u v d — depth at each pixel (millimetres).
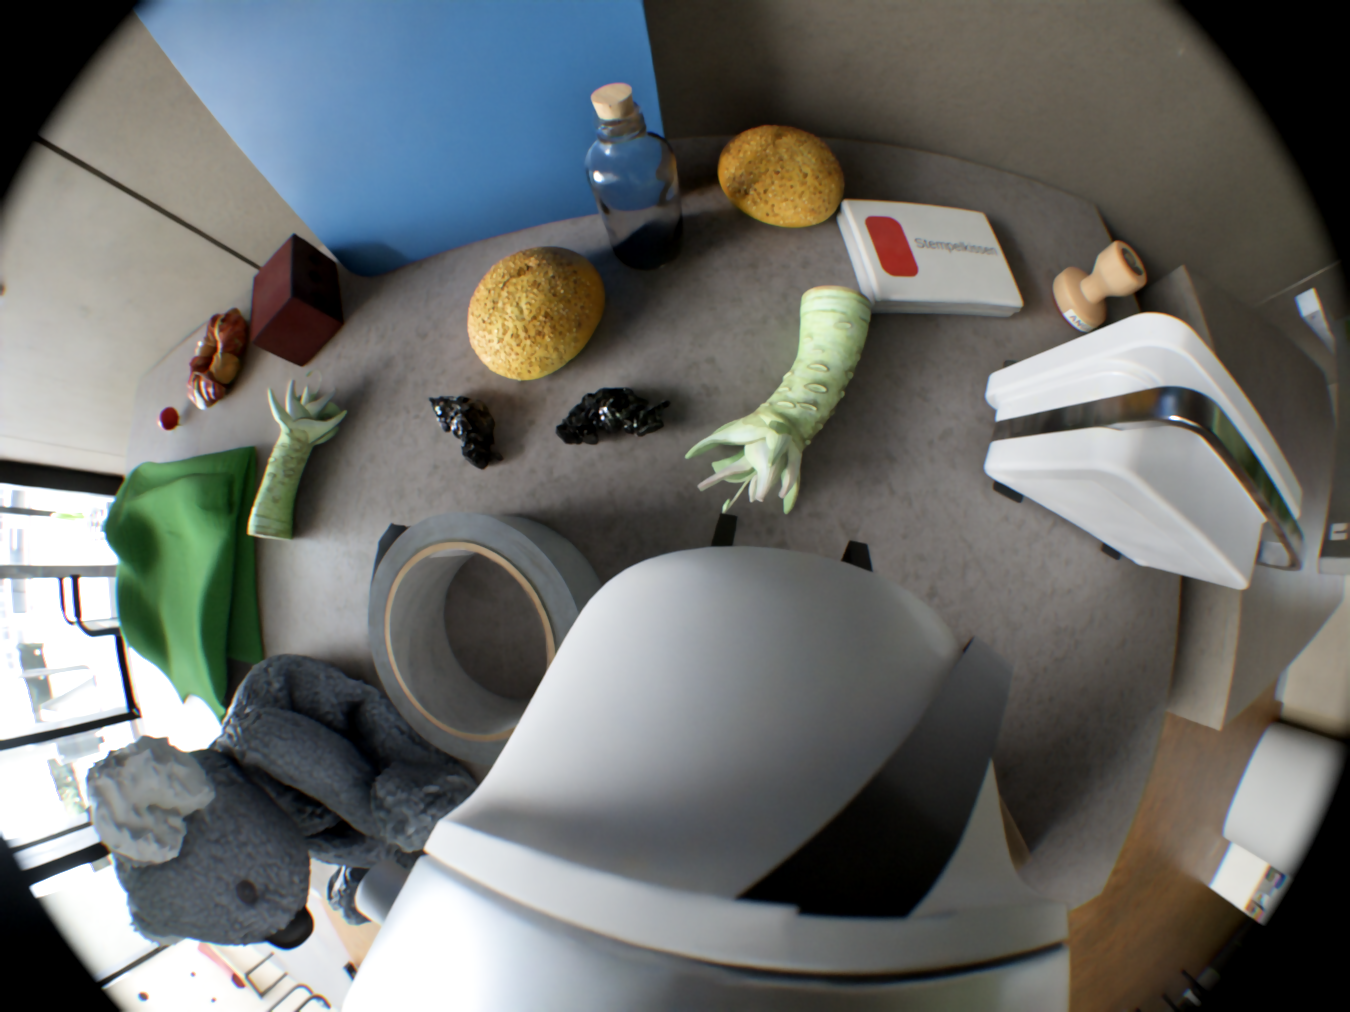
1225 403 51
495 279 177
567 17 96
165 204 114
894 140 189
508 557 157
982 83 119
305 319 202
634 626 53
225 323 229
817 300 165
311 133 114
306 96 93
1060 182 169
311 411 210
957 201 185
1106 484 96
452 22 86
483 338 182
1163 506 79
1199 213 101
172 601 236
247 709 148
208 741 240
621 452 201
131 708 545
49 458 342
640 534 197
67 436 315
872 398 188
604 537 199
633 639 51
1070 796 154
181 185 111
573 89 132
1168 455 76
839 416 189
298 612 223
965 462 180
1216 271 140
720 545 85
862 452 187
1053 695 164
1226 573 73
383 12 70
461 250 221
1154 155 89
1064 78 84
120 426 402
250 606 227
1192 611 212
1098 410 91
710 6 112
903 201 190
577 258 185
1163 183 105
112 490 674
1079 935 723
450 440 213
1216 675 161
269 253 227
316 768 142
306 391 207
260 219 187
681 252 203
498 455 201
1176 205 114
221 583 208
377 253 210
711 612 51
